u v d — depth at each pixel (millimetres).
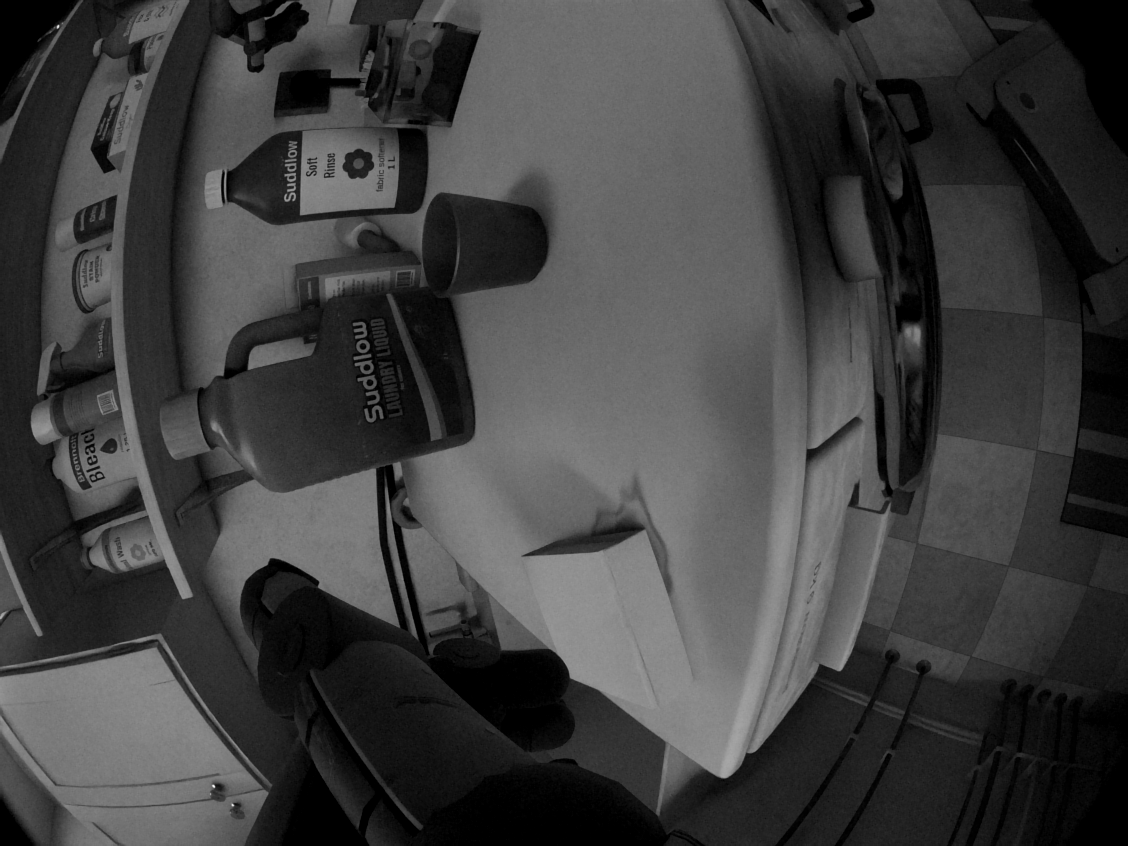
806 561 169
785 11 152
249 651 640
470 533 472
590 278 204
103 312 393
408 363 332
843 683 833
